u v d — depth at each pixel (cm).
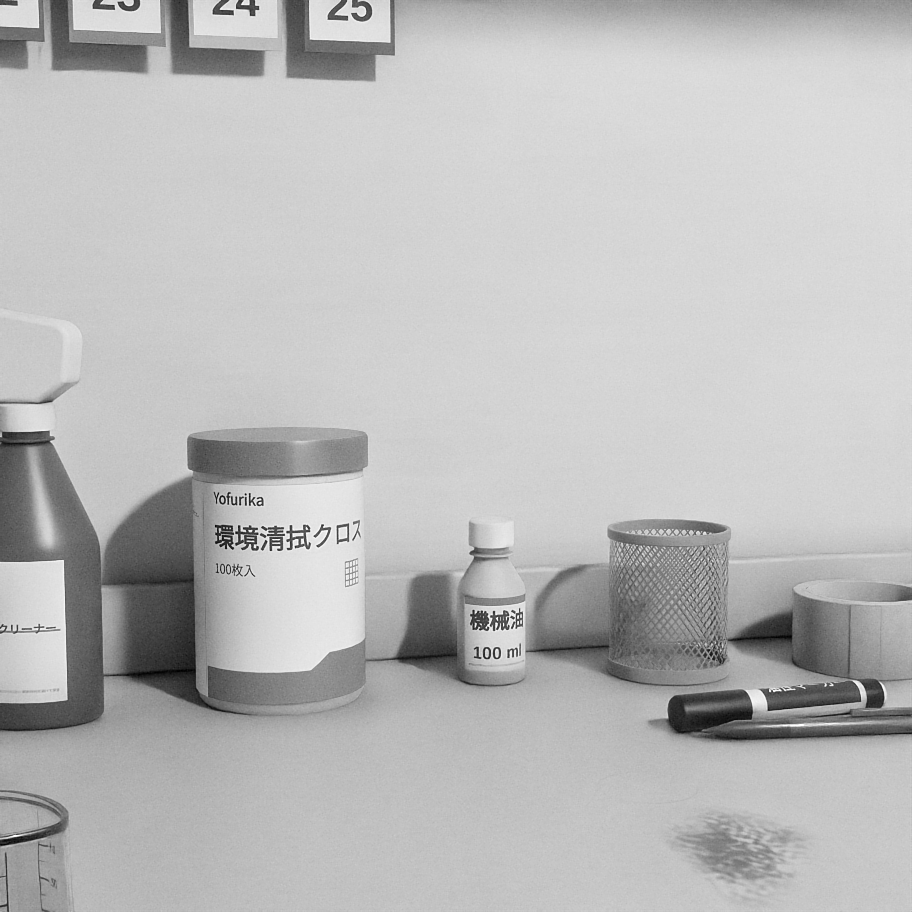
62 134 98.0
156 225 99.9
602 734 86.1
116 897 62.6
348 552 91.4
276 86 100.9
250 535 88.9
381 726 87.9
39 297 98.7
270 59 100.6
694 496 110.6
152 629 100.5
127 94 98.7
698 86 107.7
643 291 108.2
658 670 97.1
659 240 108.1
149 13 96.4
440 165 103.9
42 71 97.4
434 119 103.5
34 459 87.4
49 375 86.9
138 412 100.8
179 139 99.8
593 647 108.0
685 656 104.0
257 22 98.0
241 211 101.1
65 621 87.2
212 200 100.6
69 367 87.2
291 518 88.9
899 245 112.4
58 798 75.3
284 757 81.9
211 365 101.6
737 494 111.3
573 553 108.8
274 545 88.9
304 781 77.7
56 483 87.8
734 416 110.7
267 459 88.2
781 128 109.4
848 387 112.6
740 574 109.9
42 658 86.9
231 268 101.3
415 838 69.3
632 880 64.2
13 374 87.2
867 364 112.7
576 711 91.0
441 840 69.1
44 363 86.9
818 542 113.2
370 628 103.9
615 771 79.2
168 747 83.9
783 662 103.5
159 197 99.8
